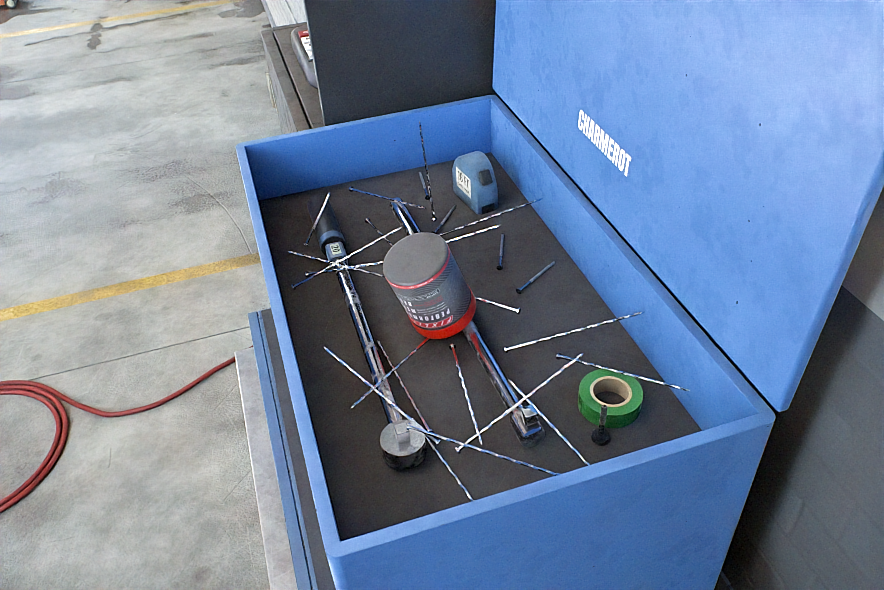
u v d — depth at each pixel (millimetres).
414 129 1086
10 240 3198
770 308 594
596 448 714
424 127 1089
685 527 685
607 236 825
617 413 721
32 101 4253
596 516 623
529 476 694
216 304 2805
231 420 2367
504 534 595
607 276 850
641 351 809
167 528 2079
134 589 1945
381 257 960
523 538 608
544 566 648
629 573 707
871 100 464
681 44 638
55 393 2474
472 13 1061
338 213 1042
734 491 671
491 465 705
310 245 988
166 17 5189
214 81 4336
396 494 686
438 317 799
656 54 676
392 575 581
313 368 814
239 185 3445
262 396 1081
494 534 591
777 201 562
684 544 705
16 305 2860
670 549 703
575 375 787
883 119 458
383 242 984
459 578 616
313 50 1024
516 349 821
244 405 1143
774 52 535
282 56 1329
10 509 2153
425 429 742
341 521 667
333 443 735
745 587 963
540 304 875
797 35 511
